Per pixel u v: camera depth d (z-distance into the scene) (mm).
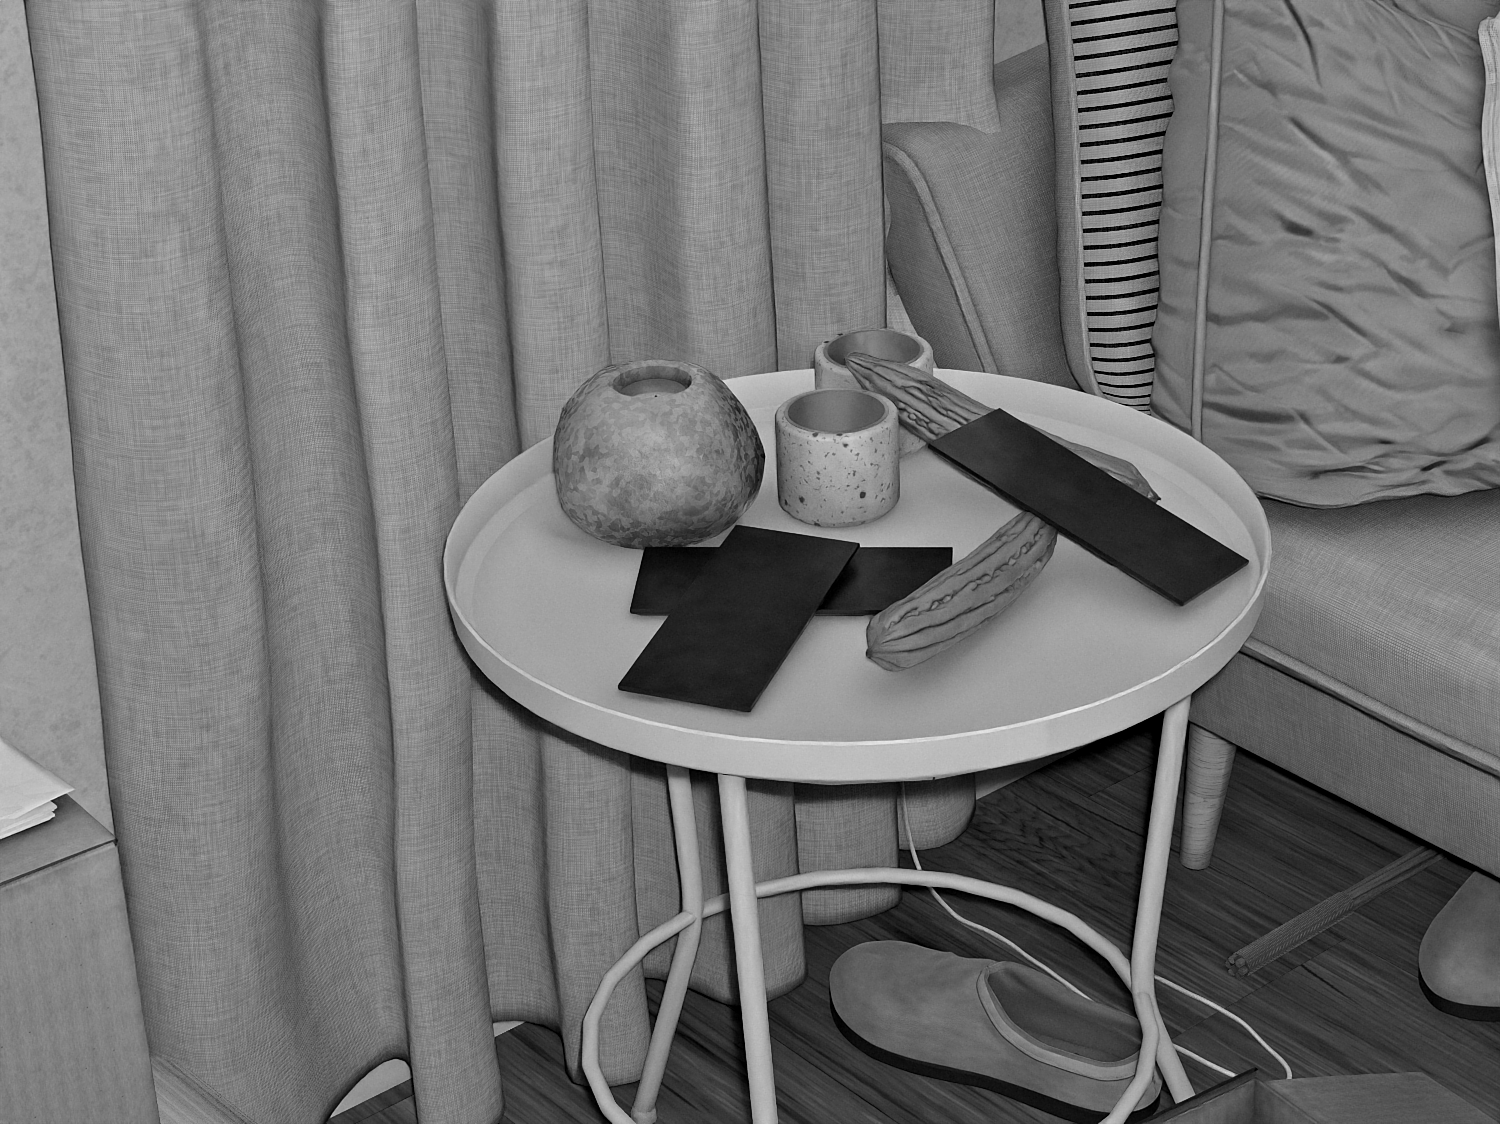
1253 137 1916
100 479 1807
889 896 2277
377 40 1722
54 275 1758
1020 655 1651
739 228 1920
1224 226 1948
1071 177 2083
